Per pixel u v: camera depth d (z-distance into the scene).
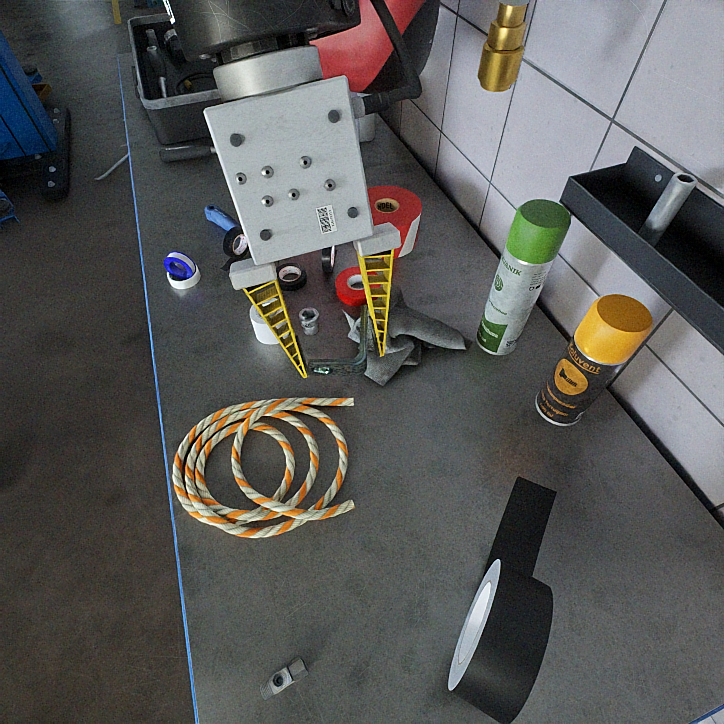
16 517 1.442
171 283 0.795
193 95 1.023
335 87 0.226
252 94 0.222
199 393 0.666
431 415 0.637
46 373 1.778
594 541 0.533
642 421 0.633
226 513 0.541
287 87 0.222
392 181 0.983
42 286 2.071
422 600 0.499
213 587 0.511
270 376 0.682
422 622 0.487
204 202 0.949
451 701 0.446
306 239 0.262
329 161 0.243
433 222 0.896
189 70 1.306
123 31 3.972
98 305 1.993
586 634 0.477
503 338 0.666
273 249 0.261
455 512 0.556
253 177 0.240
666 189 0.445
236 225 0.865
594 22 0.525
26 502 1.471
